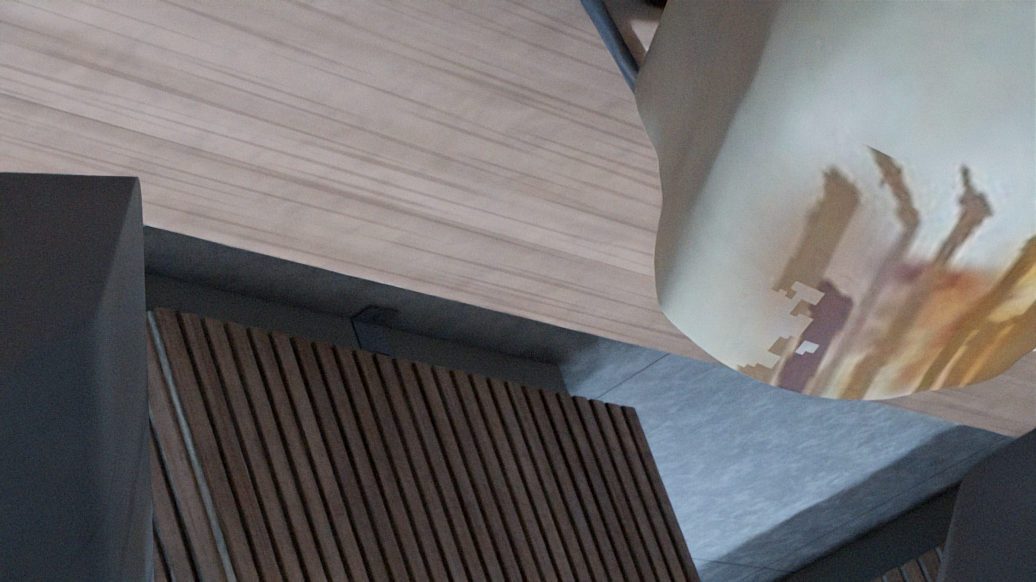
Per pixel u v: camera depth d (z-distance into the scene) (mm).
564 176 385
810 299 297
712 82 298
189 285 2528
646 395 3158
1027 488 137
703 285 307
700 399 3223
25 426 146
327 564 2383
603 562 2752
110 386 159
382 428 2559
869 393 310
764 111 280
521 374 2918
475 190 381
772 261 295
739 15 288
